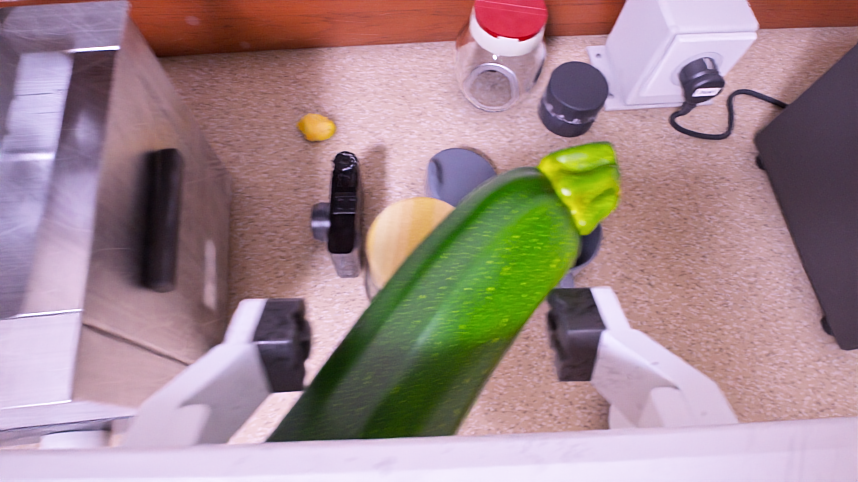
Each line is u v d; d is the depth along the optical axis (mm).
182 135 379
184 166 341
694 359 470
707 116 579
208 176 429
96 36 289
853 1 608
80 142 262
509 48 465
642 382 105
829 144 458
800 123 488
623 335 109
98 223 254
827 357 479
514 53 471
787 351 478
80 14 294
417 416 113
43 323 226
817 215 478
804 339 484
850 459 74
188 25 524
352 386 115
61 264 237
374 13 542
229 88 551
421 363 113
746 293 498
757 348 478
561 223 118
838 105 444
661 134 565
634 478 73
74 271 236
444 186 488
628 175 542
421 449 79
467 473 75
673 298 491
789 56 625
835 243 461
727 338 479
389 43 585
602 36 615
